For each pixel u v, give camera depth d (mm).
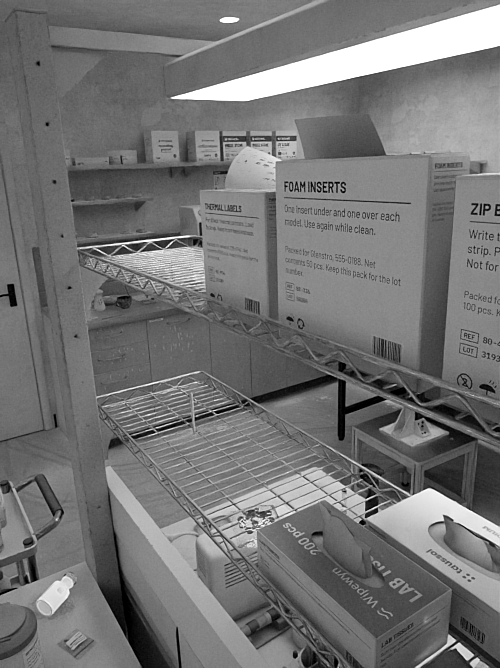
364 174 437
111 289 3939
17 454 3613
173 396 1375
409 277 417
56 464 3470
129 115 3754
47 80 990
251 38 904
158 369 3616
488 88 3791
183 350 3686
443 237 407
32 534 1428
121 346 3442
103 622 1172
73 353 1131
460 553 654
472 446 2618
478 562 638
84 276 1185
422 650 588
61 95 1067
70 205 1061
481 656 603
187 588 937
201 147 3892
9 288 3586
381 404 4146
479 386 385
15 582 1770
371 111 4708
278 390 4321
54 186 1037
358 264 462
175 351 3654
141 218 3967
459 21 624
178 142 3788
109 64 3608
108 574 1300
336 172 464
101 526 1260
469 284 376
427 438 2625
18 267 3589
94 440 1201
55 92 1002
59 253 1070
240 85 1055
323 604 603
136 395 3576
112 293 3950
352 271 470
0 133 3347
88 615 1193
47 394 3872
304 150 577
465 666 577
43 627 1166
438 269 413
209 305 678
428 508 741
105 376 3424
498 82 3724
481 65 3802
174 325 3606
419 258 406
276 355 4134
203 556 1103
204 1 3003
